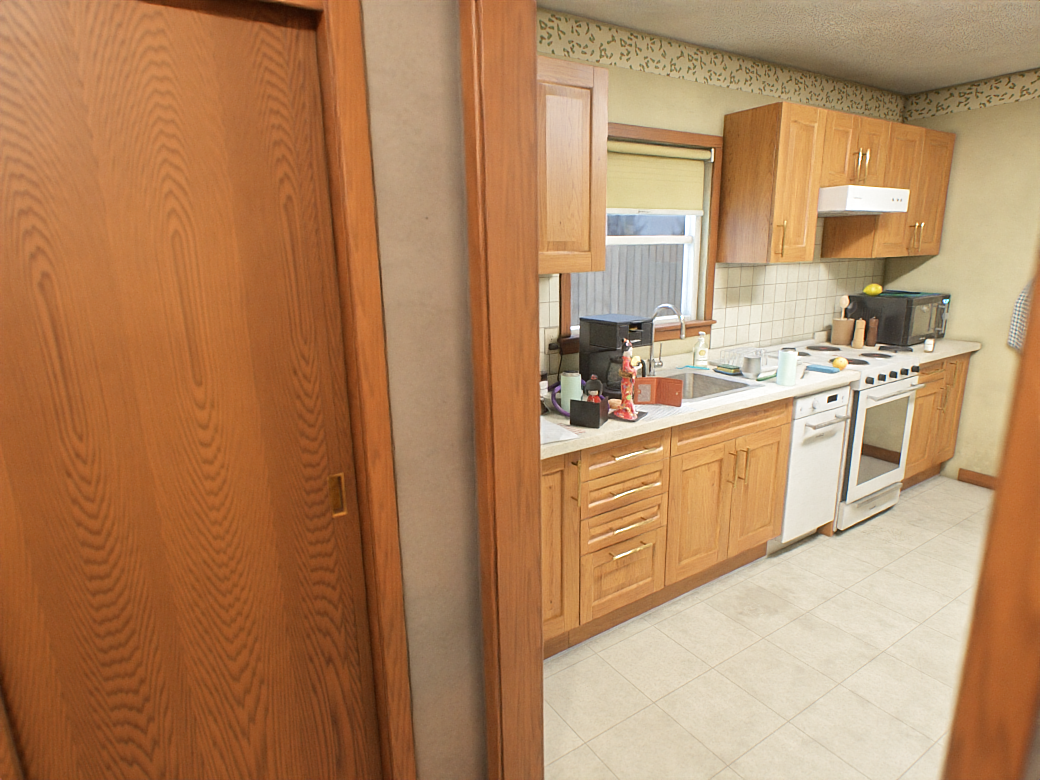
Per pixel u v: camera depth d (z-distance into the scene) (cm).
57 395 100.4
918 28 257.6
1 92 89.7
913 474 354.1
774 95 308.6
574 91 205.6
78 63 93.8
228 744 128.4
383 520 130.0
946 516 333.0
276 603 128.2
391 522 131.2
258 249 113.1
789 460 275.6
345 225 114.9
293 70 110.6
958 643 228.2
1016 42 278.7
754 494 266.2
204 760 126.2
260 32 106.5
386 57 113.2
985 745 55.3
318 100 113.9
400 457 130.9
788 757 179.3
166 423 110.2
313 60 112.1
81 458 104.0
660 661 221.7
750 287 327.1
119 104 97.6
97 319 101.5
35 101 91.9
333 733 142.0
